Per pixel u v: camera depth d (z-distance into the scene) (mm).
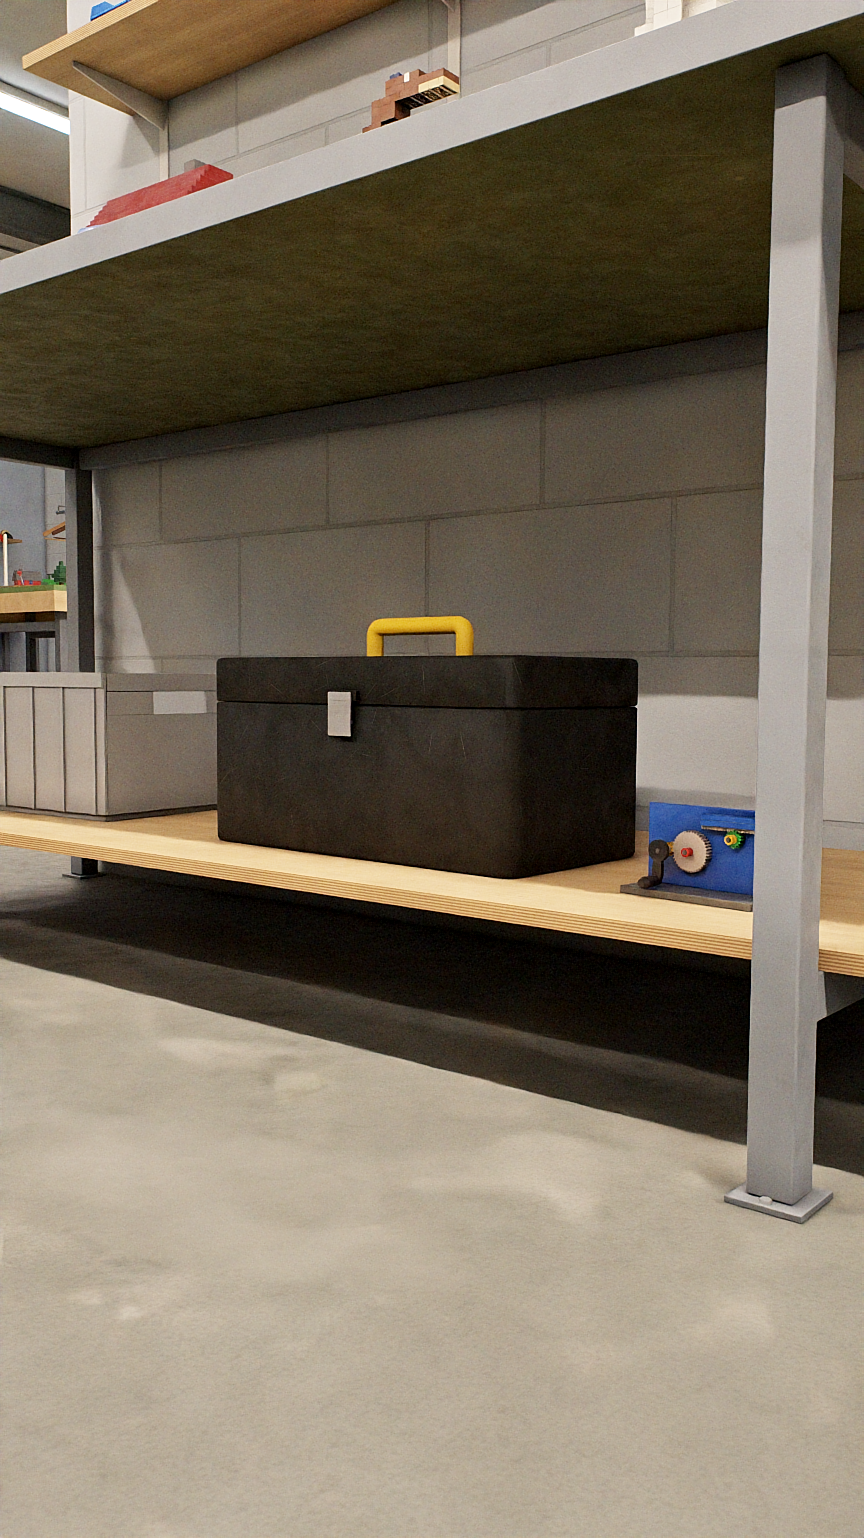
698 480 1778
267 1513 634
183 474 2454
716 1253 923
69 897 2388
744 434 1732
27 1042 1442
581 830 1453
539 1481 660
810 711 966
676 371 1722
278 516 2299
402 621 1604
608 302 1538
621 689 1500
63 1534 618
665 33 956
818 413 948
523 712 1359
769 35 906
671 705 1824
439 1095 1267
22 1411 720
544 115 1025
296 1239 941
